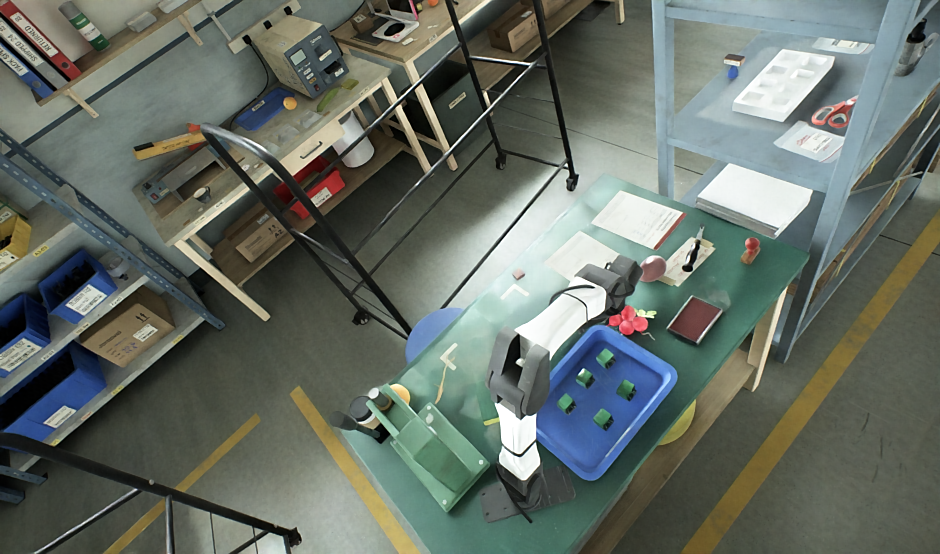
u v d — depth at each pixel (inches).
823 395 65.48
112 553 86.79
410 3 98.28
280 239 113.06
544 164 110.66
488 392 47.44
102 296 95.42
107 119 97.10
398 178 125.51
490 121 104.90
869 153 45.54
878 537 55.36
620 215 56.66
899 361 64.97
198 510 86.32
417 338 70.55
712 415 61.22
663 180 60.76
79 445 105.58
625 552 62.27
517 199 106.77
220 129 58.85
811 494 59.63
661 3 44.39
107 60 84.57
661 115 53.64
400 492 45.72
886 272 72.31
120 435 103.38
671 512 63.21
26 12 83.39
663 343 46.00
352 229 119.23
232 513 64.11
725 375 63.55
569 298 33.79
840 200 45.05
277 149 93.88
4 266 82.74
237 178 92.31
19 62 77.50
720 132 53.06
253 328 109.70
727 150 51.25
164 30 96.47
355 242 115.94
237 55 106.53
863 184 60.32
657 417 42.27
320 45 97.08
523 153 115.32
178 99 103.24
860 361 66.47
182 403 103.05
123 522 89.98
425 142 131.19
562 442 43.54
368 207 122.37
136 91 98.03
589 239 56.05
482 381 48.32
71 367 104.10
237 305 116.28
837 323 70.31
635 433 41.02
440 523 42.90
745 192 62.44
